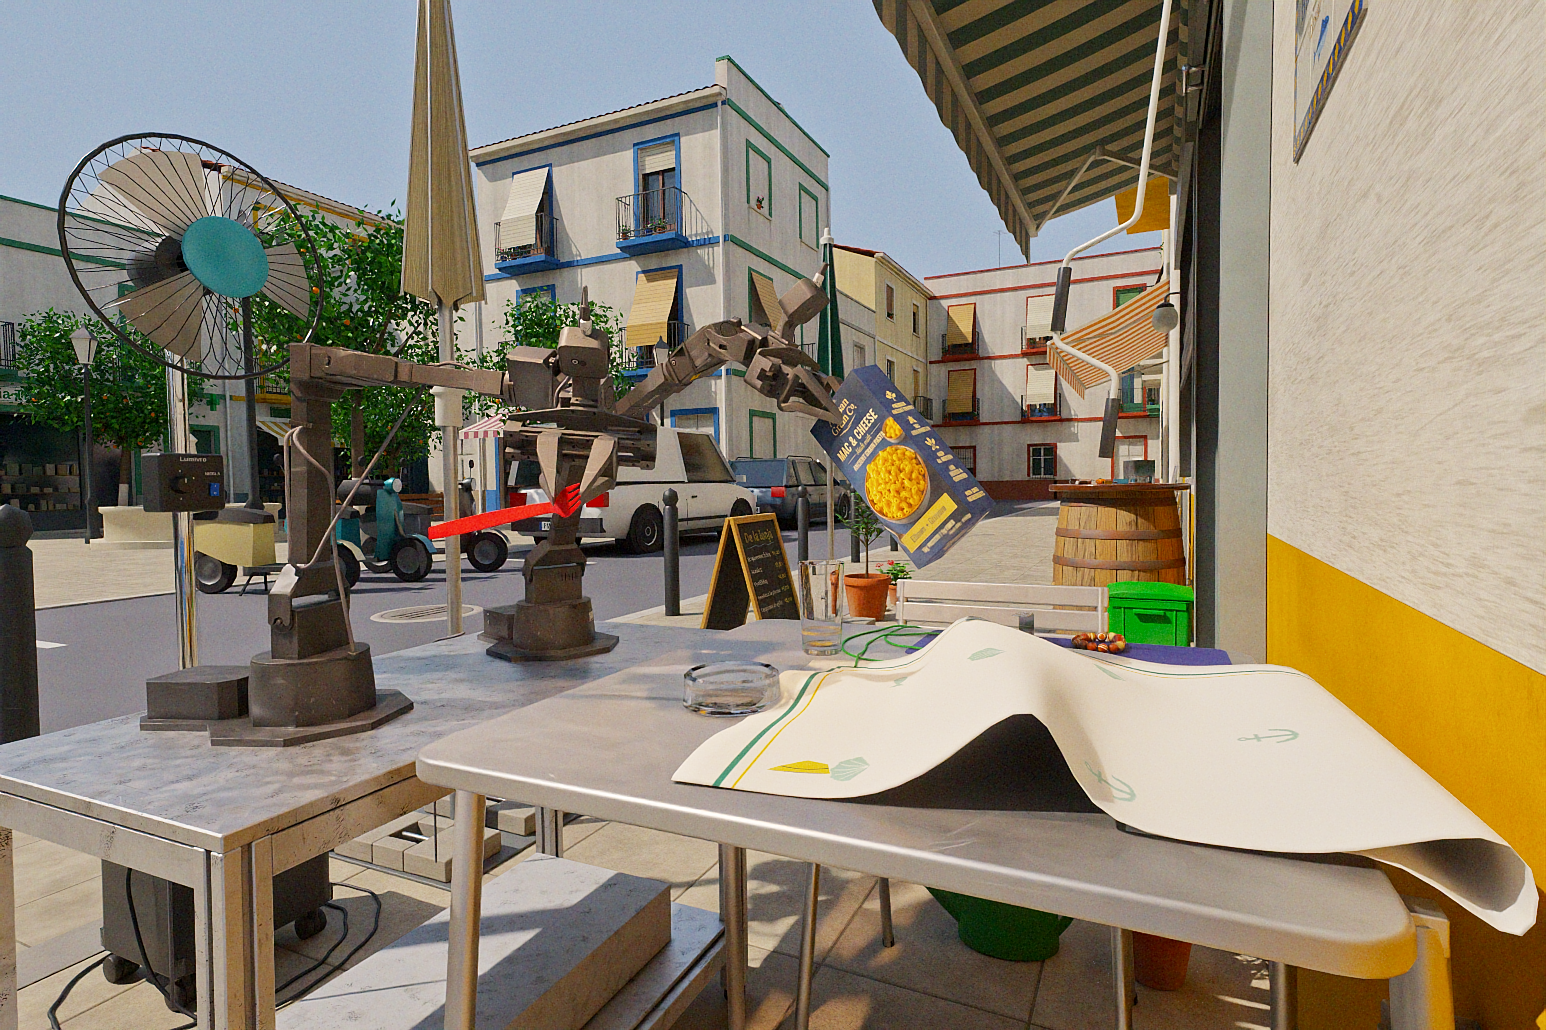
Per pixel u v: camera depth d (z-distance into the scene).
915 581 1.564
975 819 0.518
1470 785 0.548
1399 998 0.451
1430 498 0.626
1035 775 0.593
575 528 1.312
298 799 0.710
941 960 1.573
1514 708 0.480
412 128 2.072
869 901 1.794
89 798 0.725
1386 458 0.745
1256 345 1.534
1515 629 0.480
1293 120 1.272
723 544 3.521
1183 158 2.945
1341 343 0.927
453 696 1.045
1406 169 0.692
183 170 1.527
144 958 1.445
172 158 1.513
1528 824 0.464
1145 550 3.375
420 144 2.084
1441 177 0.607
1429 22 0.640
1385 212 0.754
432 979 1.142
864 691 0.795
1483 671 0.525
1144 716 0.681
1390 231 0.737
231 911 0.648
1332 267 0.978
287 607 0.903
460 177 2.085
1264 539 1.540
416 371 0.905
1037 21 2.860
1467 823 0.443
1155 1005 1.437
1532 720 0.458
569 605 1.296
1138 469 3.662
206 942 0.655
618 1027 1.180
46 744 0.882
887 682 0.826
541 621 1.281
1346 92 0.916
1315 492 1.075
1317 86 1.048
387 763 0.797
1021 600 1.478
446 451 2.122
